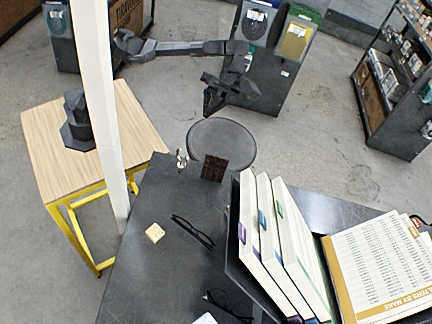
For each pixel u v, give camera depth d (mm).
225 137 1350
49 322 1433
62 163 913
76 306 1514
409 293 531
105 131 492
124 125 1042
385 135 2521
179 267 748
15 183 1799
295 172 2316
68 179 888
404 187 2521
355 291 616
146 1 3414
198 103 2506
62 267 1605
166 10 3342
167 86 2551
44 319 1434
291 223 562
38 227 1689
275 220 574
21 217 1694
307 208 920
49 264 1595
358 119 2889
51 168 895
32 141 932
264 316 700
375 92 2679
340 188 2331
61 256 1636
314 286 517
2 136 1964
